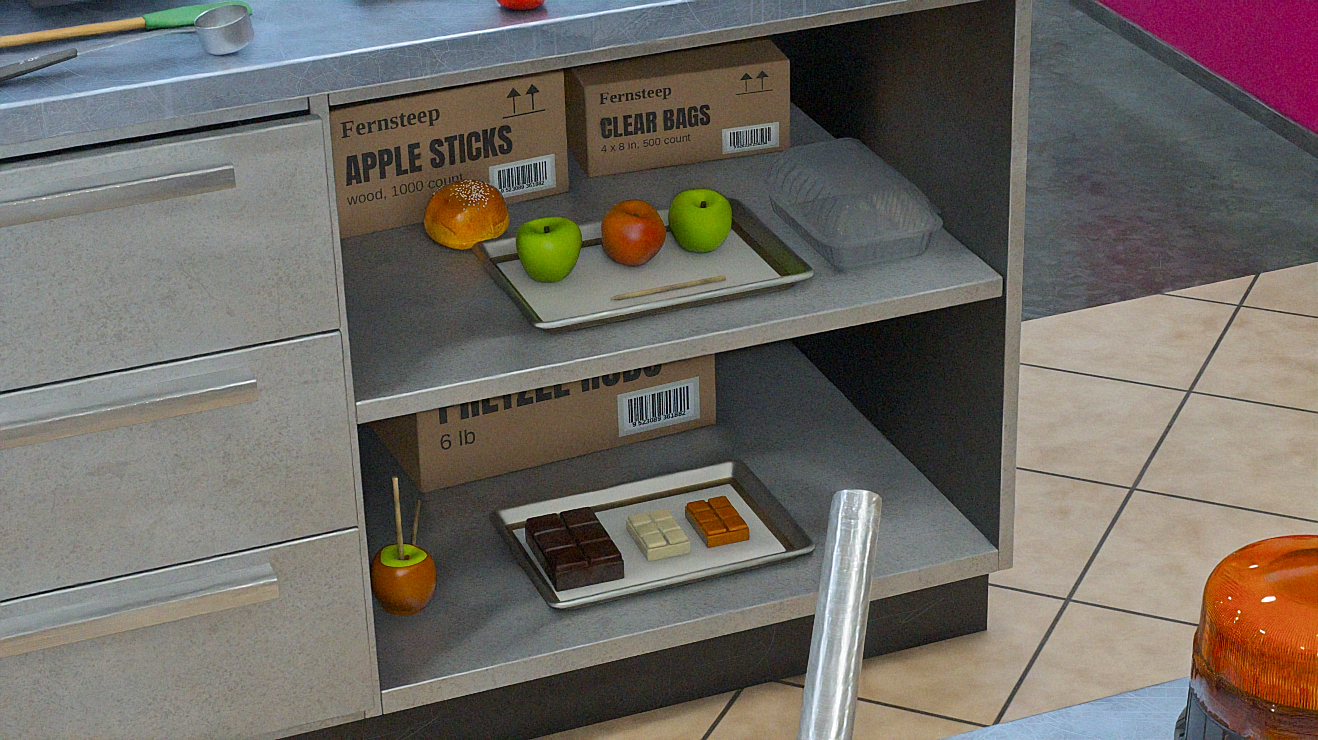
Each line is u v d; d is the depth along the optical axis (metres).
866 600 1.343
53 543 2.767
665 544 3.232
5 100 2.545
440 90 3.207
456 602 3.171
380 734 3.105
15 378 2.678
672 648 3.203
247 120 2.836
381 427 3.509
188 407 2.720
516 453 3.431
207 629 2.873
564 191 3.330
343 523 2.879
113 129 2.631
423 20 2.708
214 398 2.726
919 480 3.394
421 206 3.255
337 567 2.899
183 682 2.889
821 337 3.643
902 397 3.426
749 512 3.329
